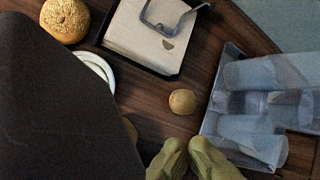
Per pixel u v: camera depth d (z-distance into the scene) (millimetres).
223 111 397
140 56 264
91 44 267
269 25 345
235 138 418
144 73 308
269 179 504
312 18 280
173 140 144
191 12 278
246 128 438
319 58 374
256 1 299
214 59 386
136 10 253
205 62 373
